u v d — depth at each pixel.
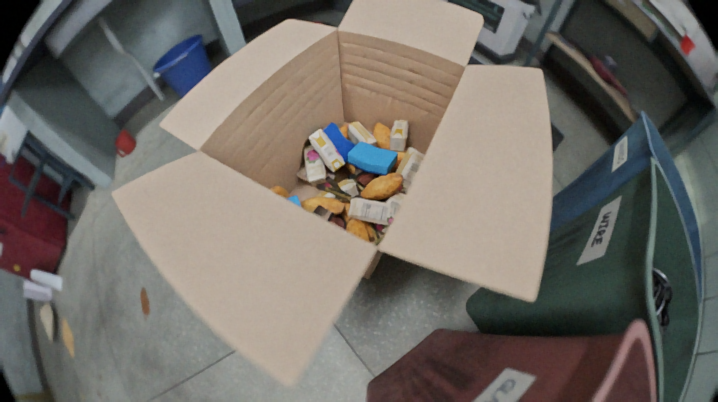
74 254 0.490
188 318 0.470
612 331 0.112
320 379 0.440
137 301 0.467
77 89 0.317
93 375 0.306
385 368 0.452
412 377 0.314
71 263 0.470
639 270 0.087
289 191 0.586
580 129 0.769
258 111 0.338
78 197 0.608
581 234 0.246
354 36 0.386
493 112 0.245
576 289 0.169
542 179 0.173
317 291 0.162
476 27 0.305
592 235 0.209
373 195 0.504
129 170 0.647
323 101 0.512
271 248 0.179
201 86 0.300
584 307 0.150
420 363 0.349
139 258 0.518
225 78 0.308
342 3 1.010
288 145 0.479
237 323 0.121
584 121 0.804
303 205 0.500
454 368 0.248
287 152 0.490
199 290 0.127
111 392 0.308
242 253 0.165
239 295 0.137
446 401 0.188
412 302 0.506
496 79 0.280
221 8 0.475
